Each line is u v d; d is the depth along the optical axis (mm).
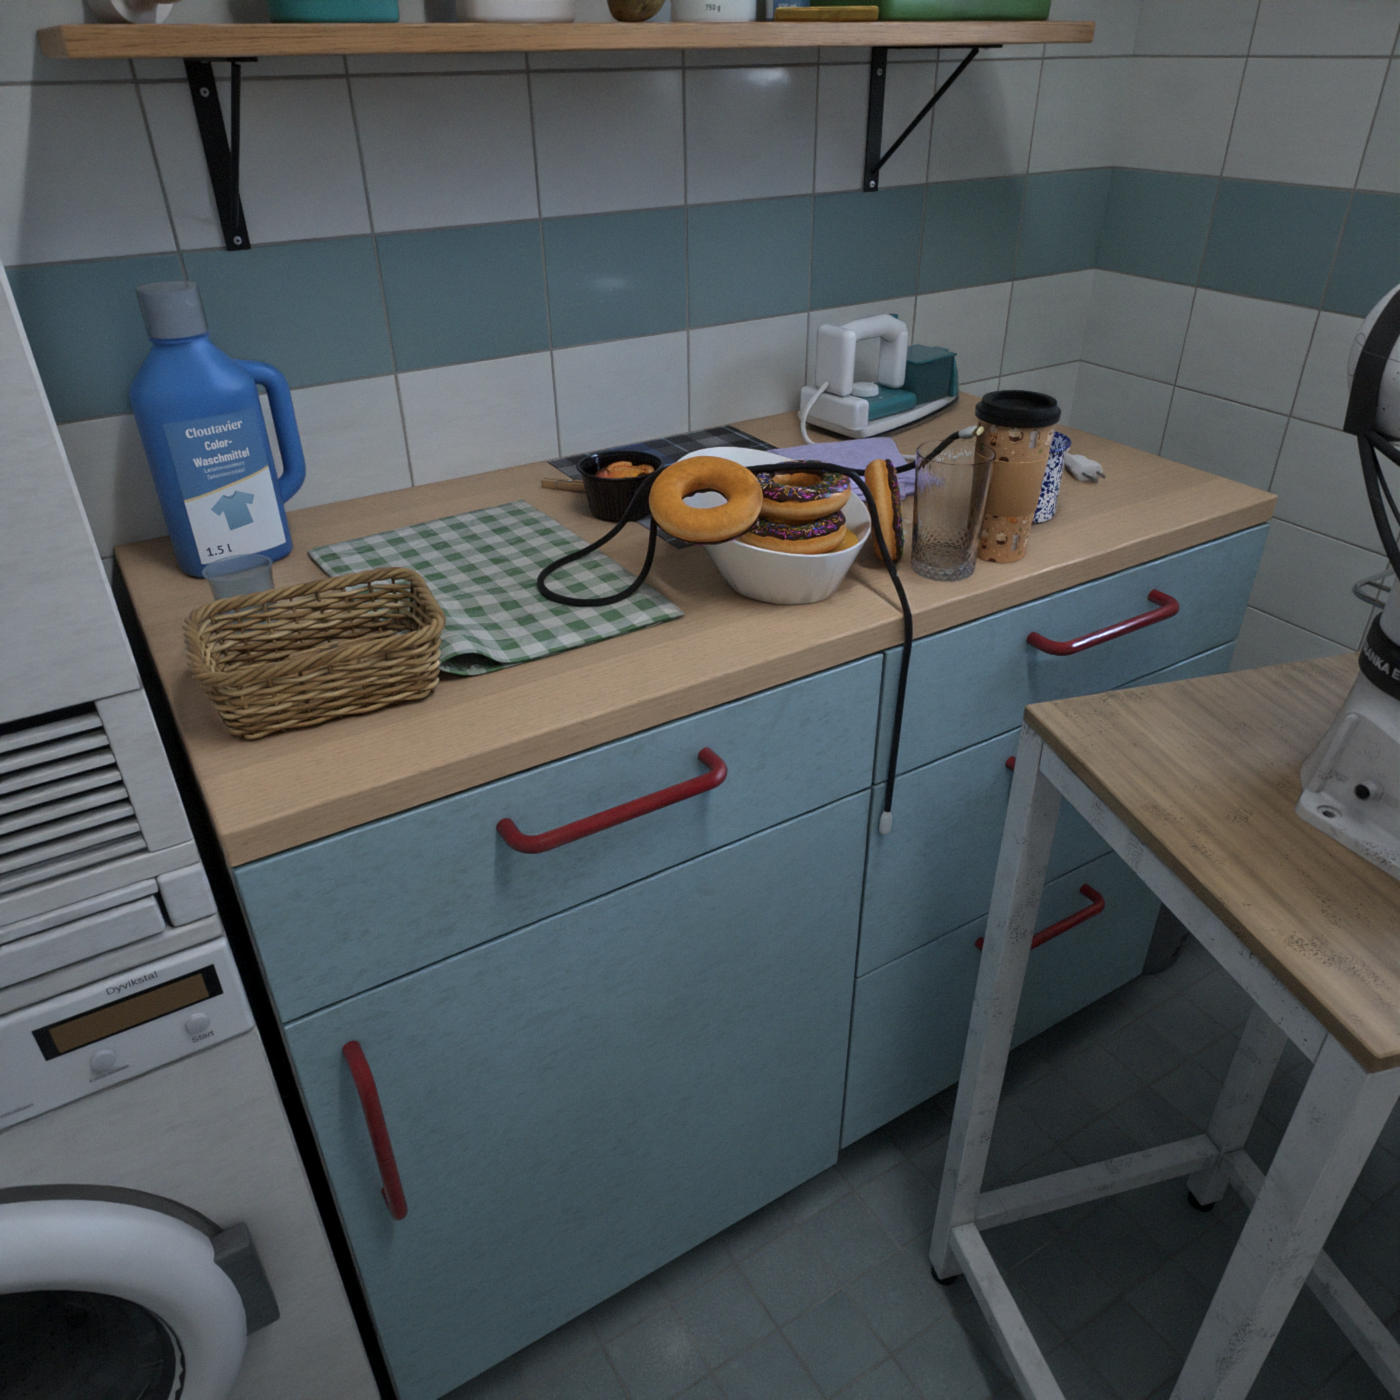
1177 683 988
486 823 862
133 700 680
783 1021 1216
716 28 1034
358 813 796
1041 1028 1583
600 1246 1225
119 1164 832
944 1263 1366
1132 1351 1327
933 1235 1382
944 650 1069
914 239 1561
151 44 815
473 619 997
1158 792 846
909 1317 1366
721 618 1014
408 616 962
